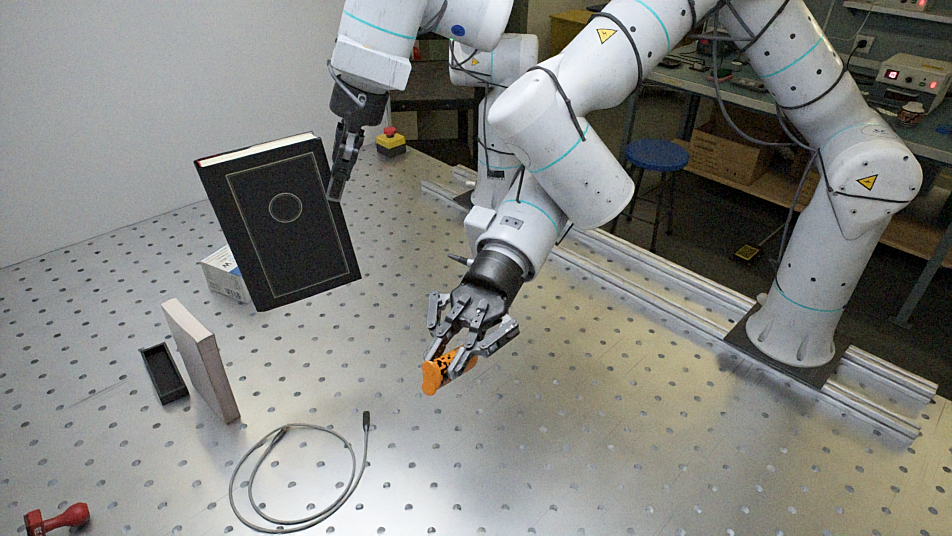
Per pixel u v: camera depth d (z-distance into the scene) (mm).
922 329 2469
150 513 823
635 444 943
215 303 1208
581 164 724
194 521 814
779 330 1050
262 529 803
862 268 952
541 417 983
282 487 862
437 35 2578
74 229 1362
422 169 1753
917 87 2371
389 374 1056
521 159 744
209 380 890
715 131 3366
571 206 762
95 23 1225
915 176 822
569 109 702
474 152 2883
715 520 837
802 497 871
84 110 1276
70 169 1304
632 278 1320
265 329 1146
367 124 789
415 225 1485
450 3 792
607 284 1286
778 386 1057
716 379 1067
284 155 790
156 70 1347
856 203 864
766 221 3190
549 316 1202
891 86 2424
